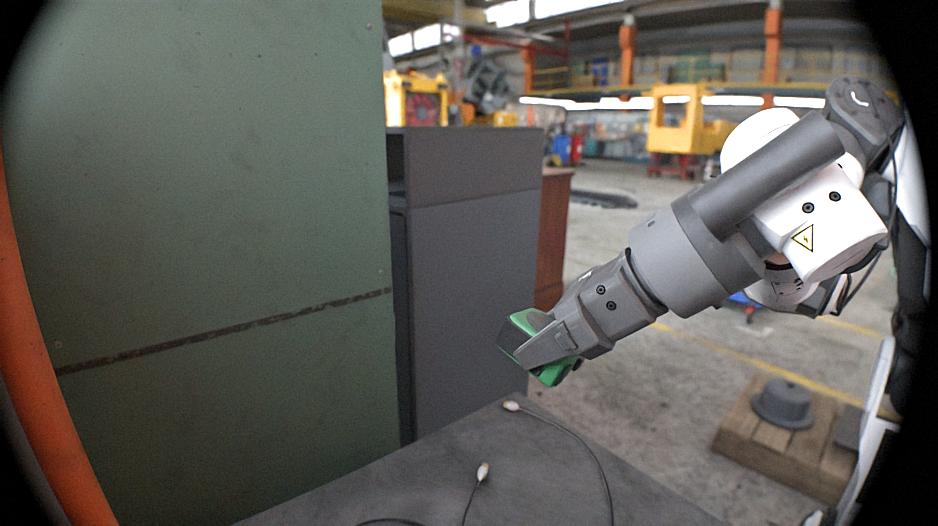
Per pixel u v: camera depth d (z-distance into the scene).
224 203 0.591
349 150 0.686
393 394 0.871
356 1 0.630
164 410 0.601
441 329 1.338
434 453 0.636
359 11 0.638
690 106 10.185
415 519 0.521
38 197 0.447
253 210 0.618
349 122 0.675
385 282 0.792
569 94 20.442
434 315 1.302
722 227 0.266
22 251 0.447
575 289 0.368
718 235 0.272
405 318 1.277
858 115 0.472
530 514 0.527
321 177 0.669
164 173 0.534
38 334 0.276
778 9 12.580
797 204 0.252
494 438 0.668
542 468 0.605
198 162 0.556
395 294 1.292
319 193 0.674
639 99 19.449
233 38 0.542
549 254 2.892
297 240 0.670
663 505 0.529
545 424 0.699
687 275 0.296
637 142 16.665
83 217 0.485
